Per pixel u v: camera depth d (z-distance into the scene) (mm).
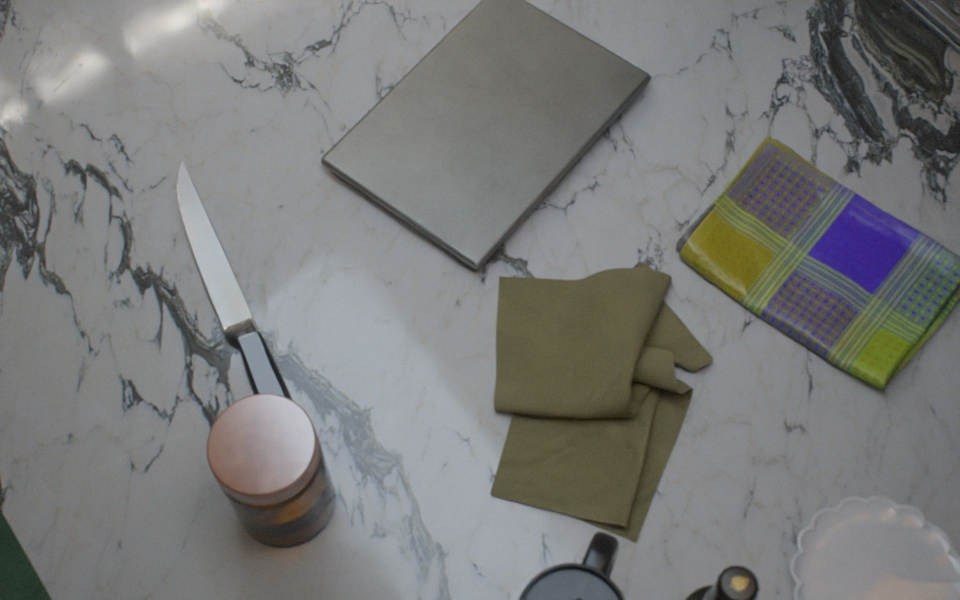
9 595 2027
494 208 1267
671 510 1140
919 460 1156
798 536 1111
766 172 1280
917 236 1241
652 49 1380
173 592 1116
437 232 1255
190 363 1219
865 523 1119
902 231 1246
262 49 1394
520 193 1274
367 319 1236
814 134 1324
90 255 1278
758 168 1279
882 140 1318
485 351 1217
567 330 1208
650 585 1109
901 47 1373
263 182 1313
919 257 1237
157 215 1298
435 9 1414
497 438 1176
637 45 1383
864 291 1223
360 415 1190
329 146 1332
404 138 1308
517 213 1263
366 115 1324
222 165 1324
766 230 1255
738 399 1188
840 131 1325
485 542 1130
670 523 1134
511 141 1303
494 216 1262
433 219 1262
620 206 1289
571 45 1359
